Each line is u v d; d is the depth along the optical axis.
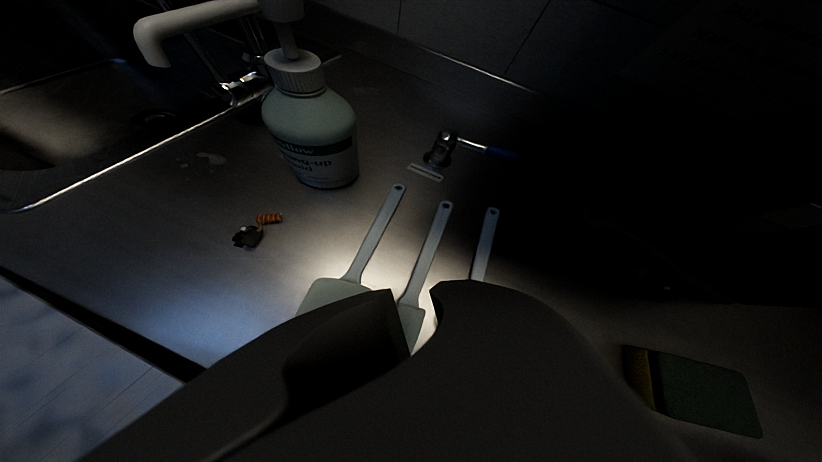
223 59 0.433
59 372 0.215
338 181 0.264
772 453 0.221
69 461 0.192
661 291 0.256
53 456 0.191
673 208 0.264
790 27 0.223
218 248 0.227
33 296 0.238
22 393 0.205
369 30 0.378
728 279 0.313
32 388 0.207
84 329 0.232
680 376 0.210
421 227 0.275
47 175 0.231
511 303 0.054
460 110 0.393
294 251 0.238
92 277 0.199
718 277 0.312
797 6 0.212
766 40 0.235
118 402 0.212
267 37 0.398
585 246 0.301
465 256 0.266
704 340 0.265
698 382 0.210
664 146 0.351
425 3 0.326
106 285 0.198
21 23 0.441
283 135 0.187
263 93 0.280
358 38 0.398
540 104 0.371
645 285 0.273
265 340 0.053
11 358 0.214
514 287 0.258
